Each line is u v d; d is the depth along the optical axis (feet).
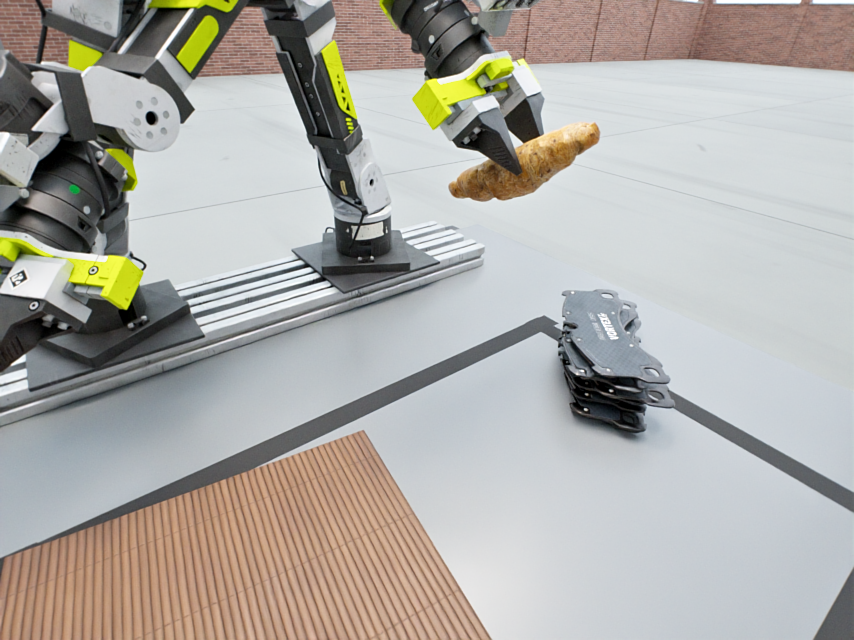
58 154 1.206
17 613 1.166
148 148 1.331
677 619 1.203
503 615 1.204
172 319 2.025
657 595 1.254
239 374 1.992
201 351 2.052
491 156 1.443
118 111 1.235
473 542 1.372
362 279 2.414
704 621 1.200
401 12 1.422
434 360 2.105
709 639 1.164
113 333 1.872
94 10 1.346
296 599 1.215
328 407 1.836
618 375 1.681
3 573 1.249
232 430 1.722
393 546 1.344
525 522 1.431
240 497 1.469
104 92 1.193
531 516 1.449
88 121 1.164
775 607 1.232
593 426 1.781
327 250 2.587
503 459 1.637
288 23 1.731
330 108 1.960
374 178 2.344
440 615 1.190
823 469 1.627
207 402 1.844
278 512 1.428
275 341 2.201
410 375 2.012
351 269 2.451
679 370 2.083
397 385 1.955
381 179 2.400
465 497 1.502
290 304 2.227
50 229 1.155
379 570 1.284
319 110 2.020
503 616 1.202
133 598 1.205
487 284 2.726
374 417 1.796
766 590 1.269
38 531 1.367
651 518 1.451
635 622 1.195
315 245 2.762
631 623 1.193
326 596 1.223
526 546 1.365
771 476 1.597
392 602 1.214
